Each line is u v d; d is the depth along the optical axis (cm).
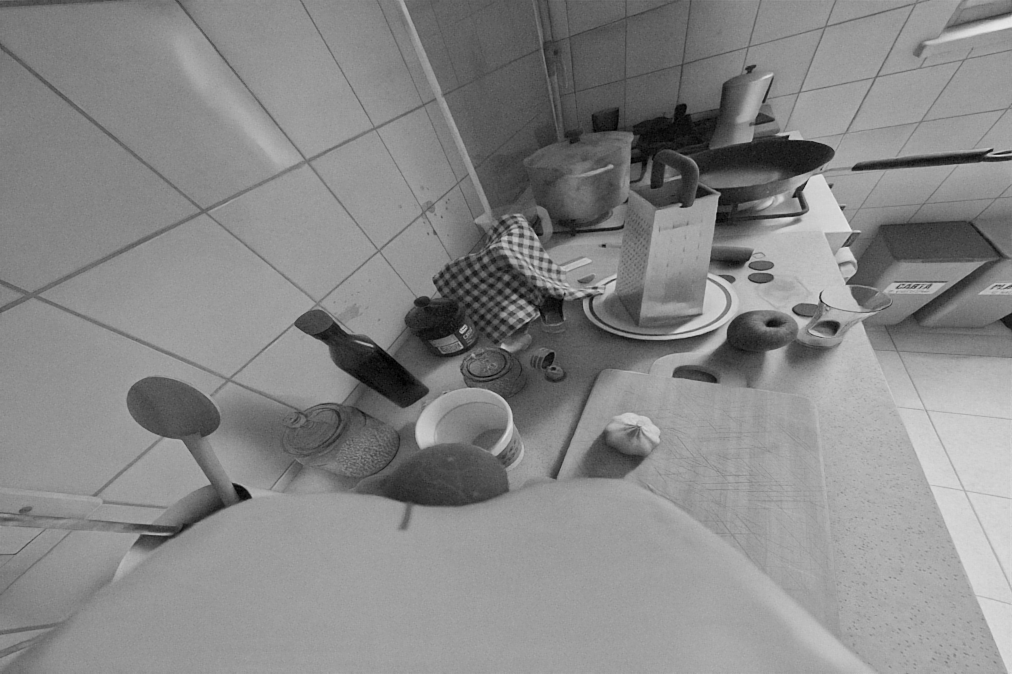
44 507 23.8
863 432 28.9
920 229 105.8
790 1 77.6
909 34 77.0
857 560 23.3
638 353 41.7
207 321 31.7
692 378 37.1
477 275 49.5
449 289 52.7
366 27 42.2
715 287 44.7
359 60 42.0
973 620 20.1
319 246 40.8
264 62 32.8
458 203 65.8
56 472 24.7
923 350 113.0
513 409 40.5
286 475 41.2
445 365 49.6
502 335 49.5
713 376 36.6
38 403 23.5
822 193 58.1
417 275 57.9
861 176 104.0
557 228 75.1
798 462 27.3
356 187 44.3
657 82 97.7
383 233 49.6
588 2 87.1
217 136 30.3
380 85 45.4
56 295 23.5
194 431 22.7
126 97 25.1
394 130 48.7
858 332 35.9
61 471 24.9
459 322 45.9
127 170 25.7
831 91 89.0
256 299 35.2
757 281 45.0
